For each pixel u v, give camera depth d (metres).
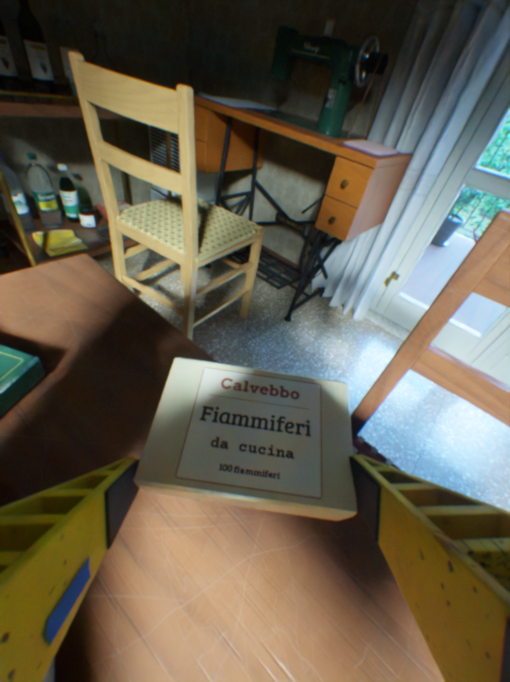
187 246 0.874
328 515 0.102
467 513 0.068
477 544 0.057
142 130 1.673
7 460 0.139
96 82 0.707
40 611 0.055
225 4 1.406
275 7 1.280
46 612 0.057
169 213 1.091
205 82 1.658
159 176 0.769
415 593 0.066
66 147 1.452
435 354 0.401
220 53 1.528
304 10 1.218
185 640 0.107
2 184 0.968
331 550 0.136
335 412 0.116
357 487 0.098
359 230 1.137
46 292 0.225
